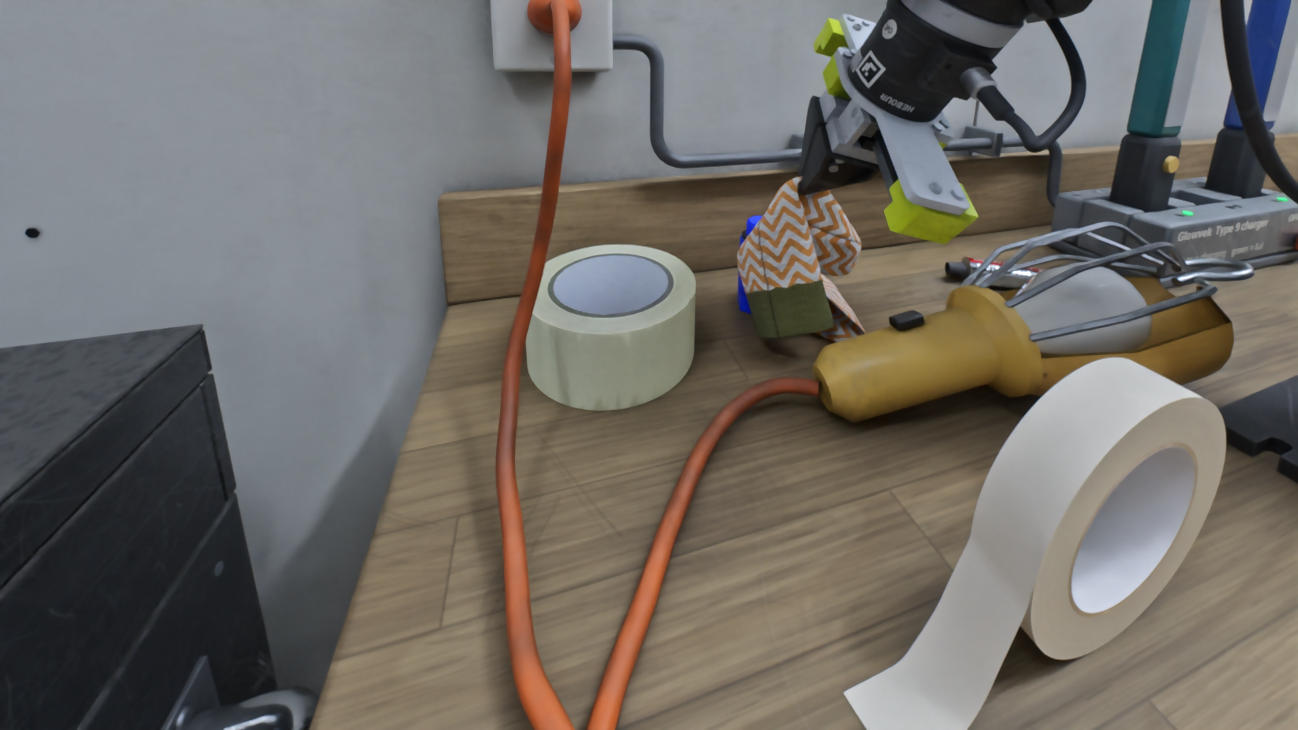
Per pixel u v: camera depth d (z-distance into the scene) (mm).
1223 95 637
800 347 319
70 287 309
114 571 216
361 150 344
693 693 147
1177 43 403
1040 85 531
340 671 150
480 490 213
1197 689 149
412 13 337
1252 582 180
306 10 318
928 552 190
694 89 412
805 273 297
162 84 303
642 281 344
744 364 301
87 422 208
